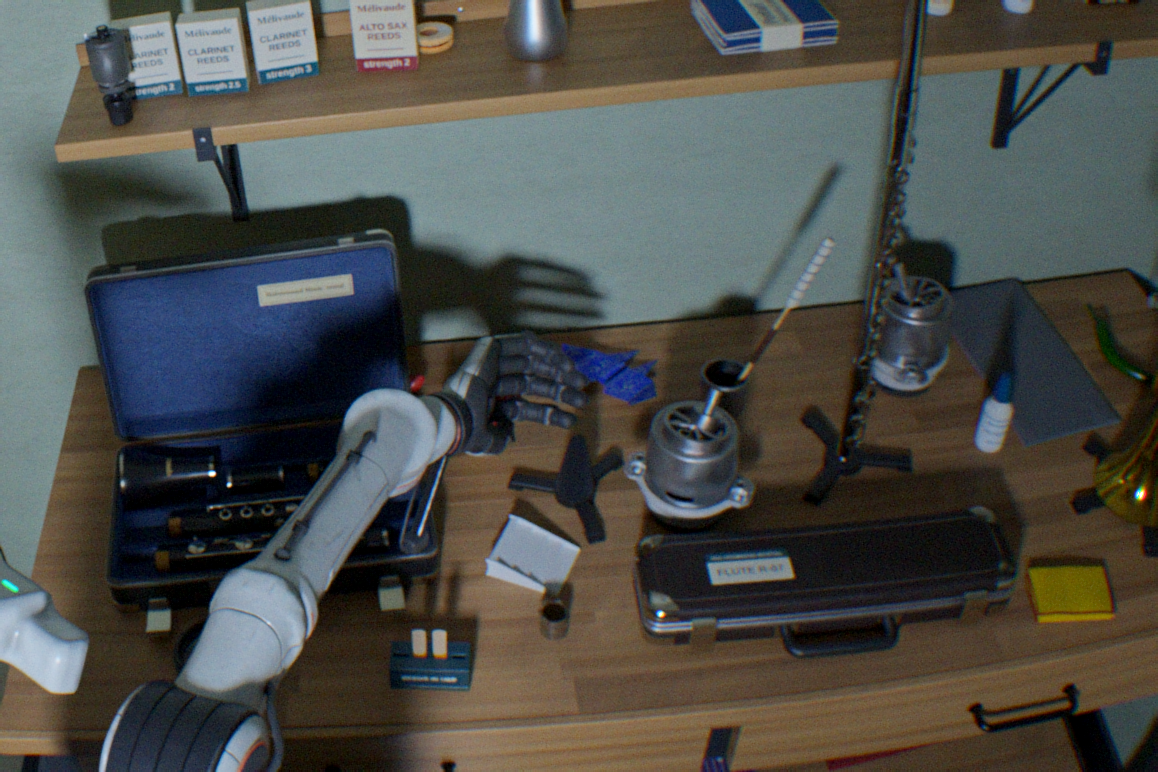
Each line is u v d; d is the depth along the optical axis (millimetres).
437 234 1554
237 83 1340
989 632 1046
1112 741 1445
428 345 1629
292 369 1491
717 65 1187
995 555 1059
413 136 1482
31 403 1815
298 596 898
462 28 1367
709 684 1106
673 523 1257
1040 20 1126
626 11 1324
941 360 1305
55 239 1645
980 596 1036
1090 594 1020
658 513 1269
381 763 1215
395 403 1132
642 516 1304
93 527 1481
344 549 975
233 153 1519
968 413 1289
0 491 1930
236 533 1387
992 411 1209
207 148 1300
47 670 727
